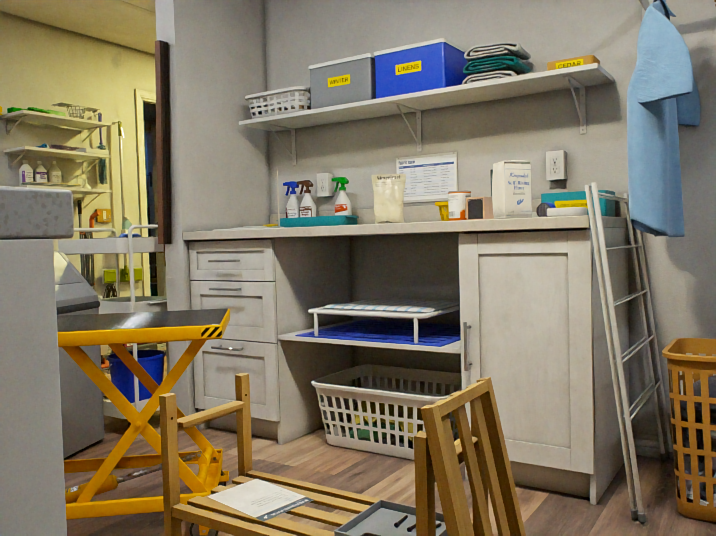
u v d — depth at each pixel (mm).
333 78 2895
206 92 3075
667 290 2442
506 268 2171
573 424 2069
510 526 1231
